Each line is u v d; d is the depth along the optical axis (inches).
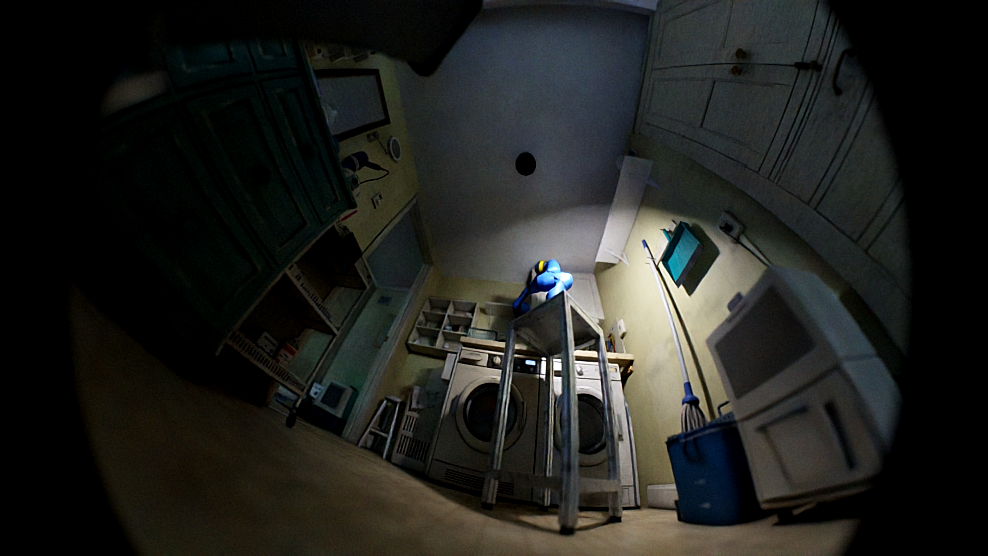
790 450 6.65
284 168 18.73
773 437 8.41
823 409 5.04
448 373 55.87
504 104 58.22
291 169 19.76
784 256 13.70
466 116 62.68
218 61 8.08
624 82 45.45
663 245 40.97
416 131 68.25
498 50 47.39
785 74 8.51
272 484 6.70
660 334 40.94
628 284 59.61
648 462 35.70
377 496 14.27
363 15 7.67
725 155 21.64
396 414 60.38
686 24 21.43
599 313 78.65
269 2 3.44
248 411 16.61
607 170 65.01
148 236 6.49
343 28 7.51
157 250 7.32
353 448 42.20
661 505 27.00
